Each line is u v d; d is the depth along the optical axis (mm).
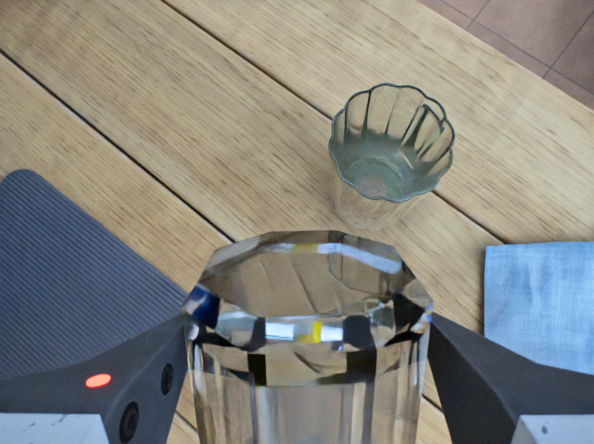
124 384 78
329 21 310
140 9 327
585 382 78
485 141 285
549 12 1191
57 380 80
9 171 316
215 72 313
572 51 1167
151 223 299
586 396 74
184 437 273
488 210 278
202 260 291
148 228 298
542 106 285
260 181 296
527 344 259
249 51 313
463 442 91
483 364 87
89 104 318
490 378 80
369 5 309
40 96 324
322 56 306
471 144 286
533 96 287
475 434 84
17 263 300
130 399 79
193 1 324
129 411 78
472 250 275
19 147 318
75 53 327
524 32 1189
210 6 322
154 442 91
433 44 300
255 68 311
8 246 303
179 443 273
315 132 298
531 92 287
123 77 319
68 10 334
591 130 280
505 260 264
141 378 84
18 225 305
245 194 295
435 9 1225
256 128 302
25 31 335
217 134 305
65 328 289
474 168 283
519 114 286
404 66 299
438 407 278
